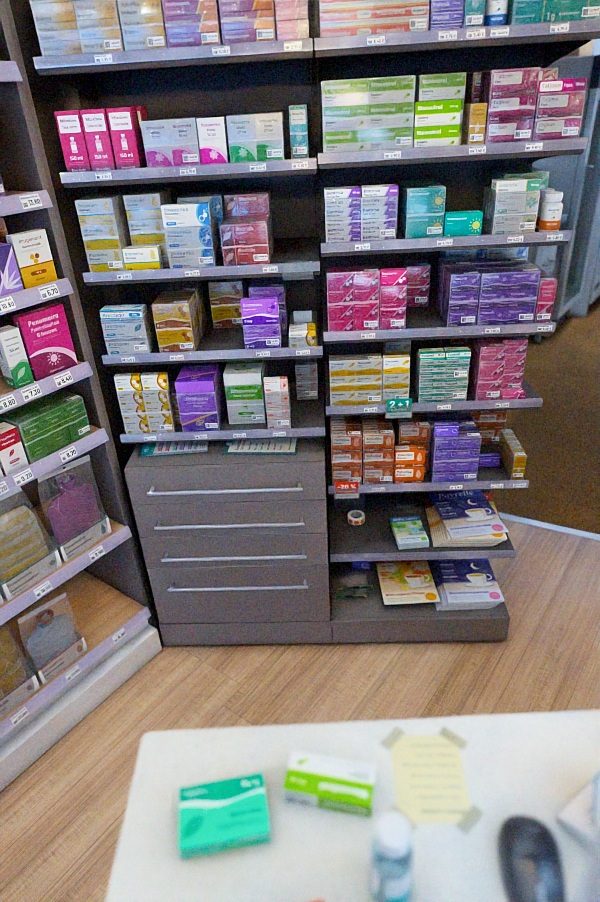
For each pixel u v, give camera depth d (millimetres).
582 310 5105
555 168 4148
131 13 1316
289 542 1973
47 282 1542
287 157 1584
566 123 1400
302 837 684
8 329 1499
